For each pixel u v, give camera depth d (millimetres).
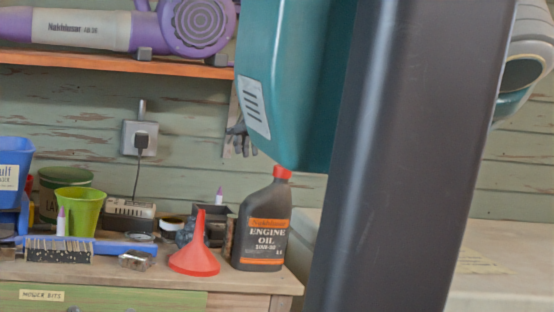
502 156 1785
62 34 1434
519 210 1837
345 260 566
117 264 1381
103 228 1592
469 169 534
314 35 587
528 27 629
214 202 1812
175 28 1402
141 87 1707
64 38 1441
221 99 1720
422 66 510
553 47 635
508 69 654
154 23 1423
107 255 1430
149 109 1728
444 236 551
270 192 1348
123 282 1316
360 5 548
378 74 521
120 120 1731
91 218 1466
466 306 1198
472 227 1642
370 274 562
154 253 1414
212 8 1385
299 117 609
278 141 622
